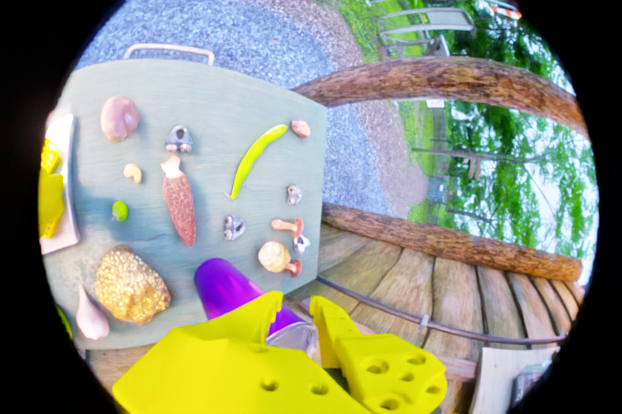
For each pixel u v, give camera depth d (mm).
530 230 4659
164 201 156
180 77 129
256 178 256
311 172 347
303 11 788
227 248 234
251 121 228
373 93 505
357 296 408
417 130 4301
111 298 69
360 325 314
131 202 120
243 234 253
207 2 311
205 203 200
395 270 596
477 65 214
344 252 779
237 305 130
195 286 190
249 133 231
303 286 494
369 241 903
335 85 550
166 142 133
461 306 346
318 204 381
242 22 541
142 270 118
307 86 640
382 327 331
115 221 102
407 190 3813
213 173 202
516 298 259
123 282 88
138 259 120
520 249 393
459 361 157
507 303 269
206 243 207
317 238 398
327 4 924
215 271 181
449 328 246
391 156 2539
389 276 556
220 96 181
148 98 106
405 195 3701
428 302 407
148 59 80
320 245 825
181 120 151
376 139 2012
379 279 558
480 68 213
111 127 63
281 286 333
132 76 74
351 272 596
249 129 229
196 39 422
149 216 141
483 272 492
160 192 150
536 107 128
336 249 802
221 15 428
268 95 238
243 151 230
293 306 404
